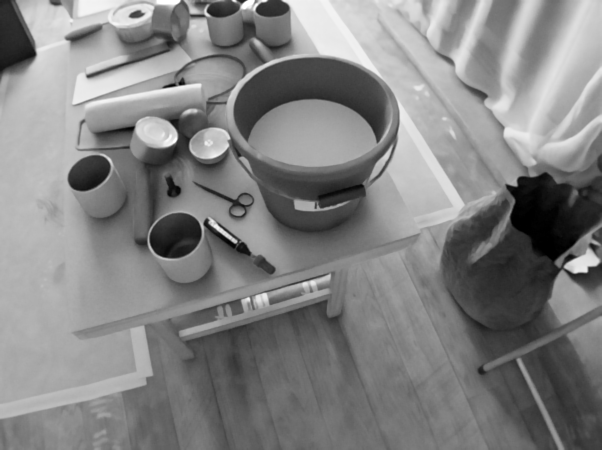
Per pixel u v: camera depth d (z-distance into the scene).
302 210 0.626
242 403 1.248
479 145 1.706
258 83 0.630
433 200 1.615
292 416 1.225
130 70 0.932
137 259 0.679
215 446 1.181
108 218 0.723
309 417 1.222
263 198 0.686
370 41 2.159
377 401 1.239
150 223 0.690
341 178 0.529
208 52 0.958
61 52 2.220
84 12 1.095
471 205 1.267
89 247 0.693
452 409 1.215
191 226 0.658
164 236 0.656
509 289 1.108
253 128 0.659
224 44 0.952
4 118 1.956
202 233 0.607
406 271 1.467
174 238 0.679
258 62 0.931
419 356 1.308
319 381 1.279
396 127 0.554
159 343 1.353
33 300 1.433
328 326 1.372
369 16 2.287
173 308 0.641
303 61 0.639
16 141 1.862
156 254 0.591
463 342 1.324
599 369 1.241
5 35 2.038
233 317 1.188
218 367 1.309
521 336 1.322
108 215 0.713
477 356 1.297
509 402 1.212
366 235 0.691
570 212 1.033
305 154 0.628
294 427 1.207
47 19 2.445
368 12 2.310
